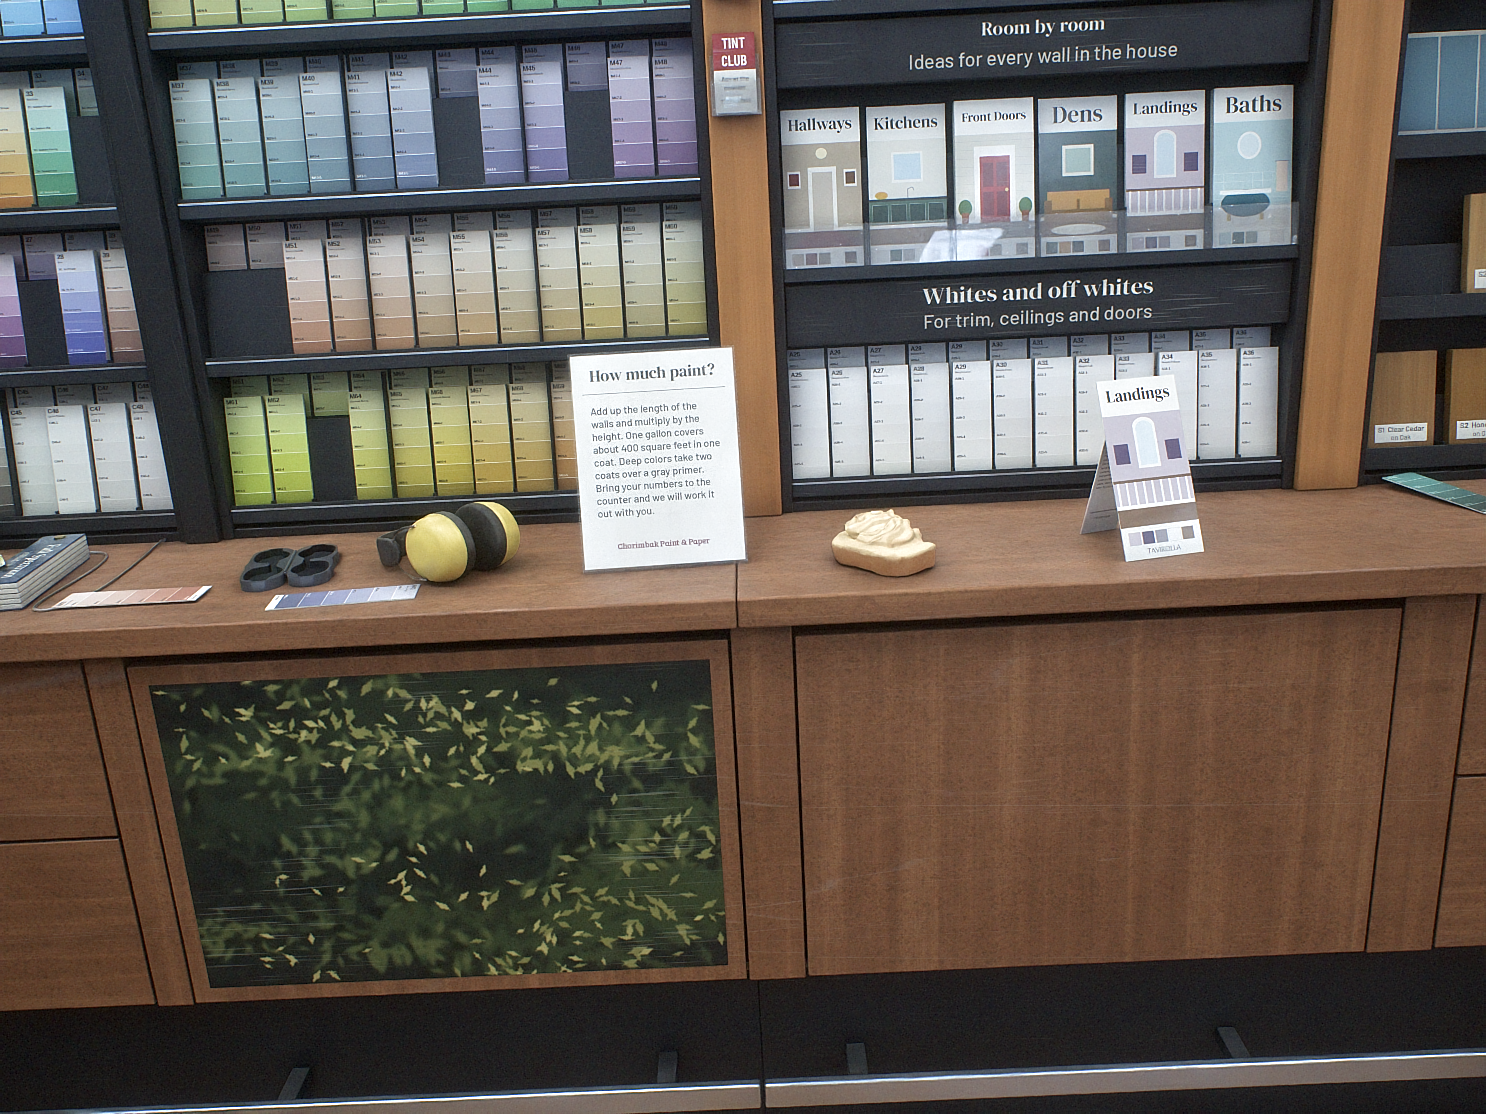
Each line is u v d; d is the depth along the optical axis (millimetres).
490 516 1486
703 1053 1632
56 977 1557
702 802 1490
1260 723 1464
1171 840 1509
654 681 1444
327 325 1661
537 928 1540
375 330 1659
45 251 1672
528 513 1726
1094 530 1559
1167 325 1658
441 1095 1562
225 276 1656
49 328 1667
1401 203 1684
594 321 1654
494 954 1550
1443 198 1683
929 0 1530
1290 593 1386
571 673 1441
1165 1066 1550
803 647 1433
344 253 1649
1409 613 1426
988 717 1460
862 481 1707
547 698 1450
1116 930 1545
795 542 1579
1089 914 1539
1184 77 1636
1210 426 1710
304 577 1496
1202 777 1484
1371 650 1438
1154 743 1471
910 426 1714
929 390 1705
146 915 1533
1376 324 1641
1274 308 1652
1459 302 1641
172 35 1538
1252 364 1694
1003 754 1474
